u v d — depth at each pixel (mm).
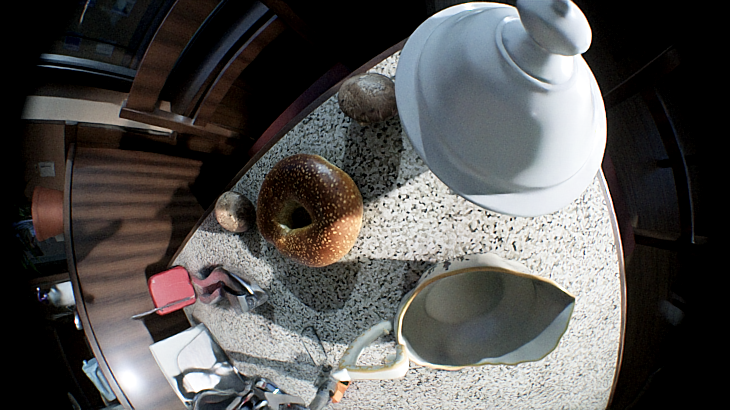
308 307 201
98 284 226
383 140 168
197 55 507
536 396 117
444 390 155
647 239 184
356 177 177
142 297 343
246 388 210
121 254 331
